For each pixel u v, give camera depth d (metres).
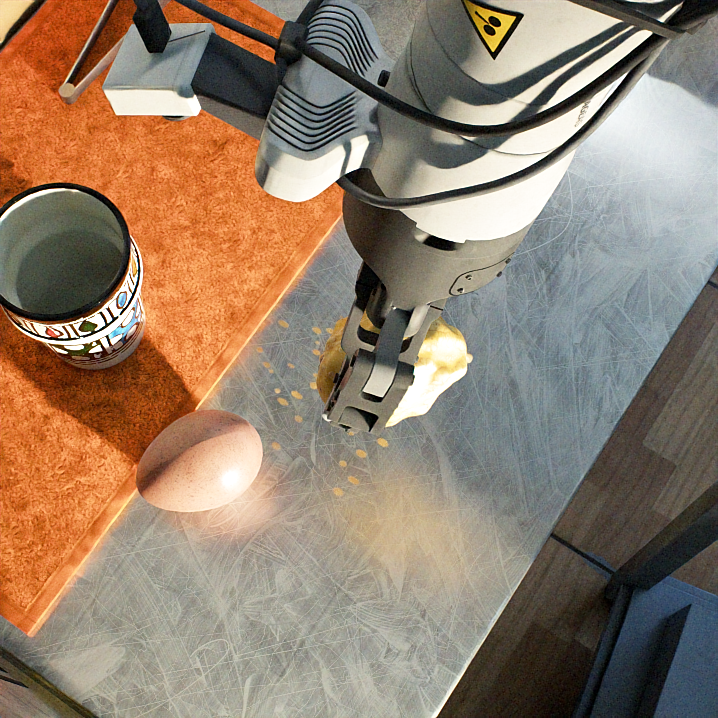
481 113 0.402
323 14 0.467
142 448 0.770
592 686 1.465
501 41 0.372
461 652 0.731
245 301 0.803
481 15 0.368
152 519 0.759
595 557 1.653
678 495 1.682
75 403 0.780
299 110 0.442
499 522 0.758
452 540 0.754
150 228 0.822
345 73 0.421
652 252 0.819
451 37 0.389
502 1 0.357
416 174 0.437
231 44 0.468
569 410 0.782
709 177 0.838
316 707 0.721
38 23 0.877
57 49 0.870
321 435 0.777
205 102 0.460
